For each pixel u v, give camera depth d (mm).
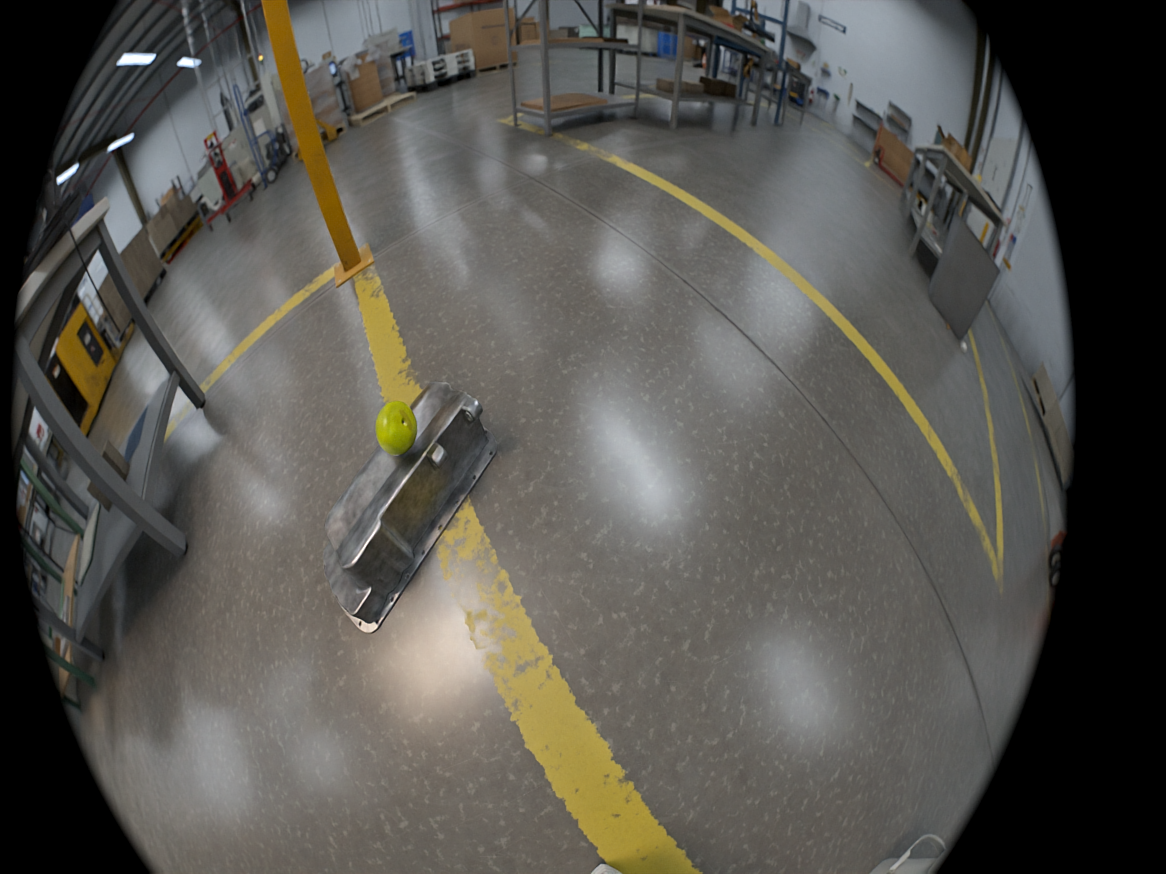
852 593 400
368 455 652
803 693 340
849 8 2858
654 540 527
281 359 865
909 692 233
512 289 903
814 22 4305
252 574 501
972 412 506
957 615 235
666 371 715
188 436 734
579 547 533
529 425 665
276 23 402
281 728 344
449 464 562
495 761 363
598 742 372
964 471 412
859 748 237
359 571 419
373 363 798
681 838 267
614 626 462
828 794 219
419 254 1068
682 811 293
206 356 989
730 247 996
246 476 636
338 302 981
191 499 595
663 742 358
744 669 392
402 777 340
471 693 419
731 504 542
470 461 614
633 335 779
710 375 701
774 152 1865
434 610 488
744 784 291
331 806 287
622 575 502
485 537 552
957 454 453
